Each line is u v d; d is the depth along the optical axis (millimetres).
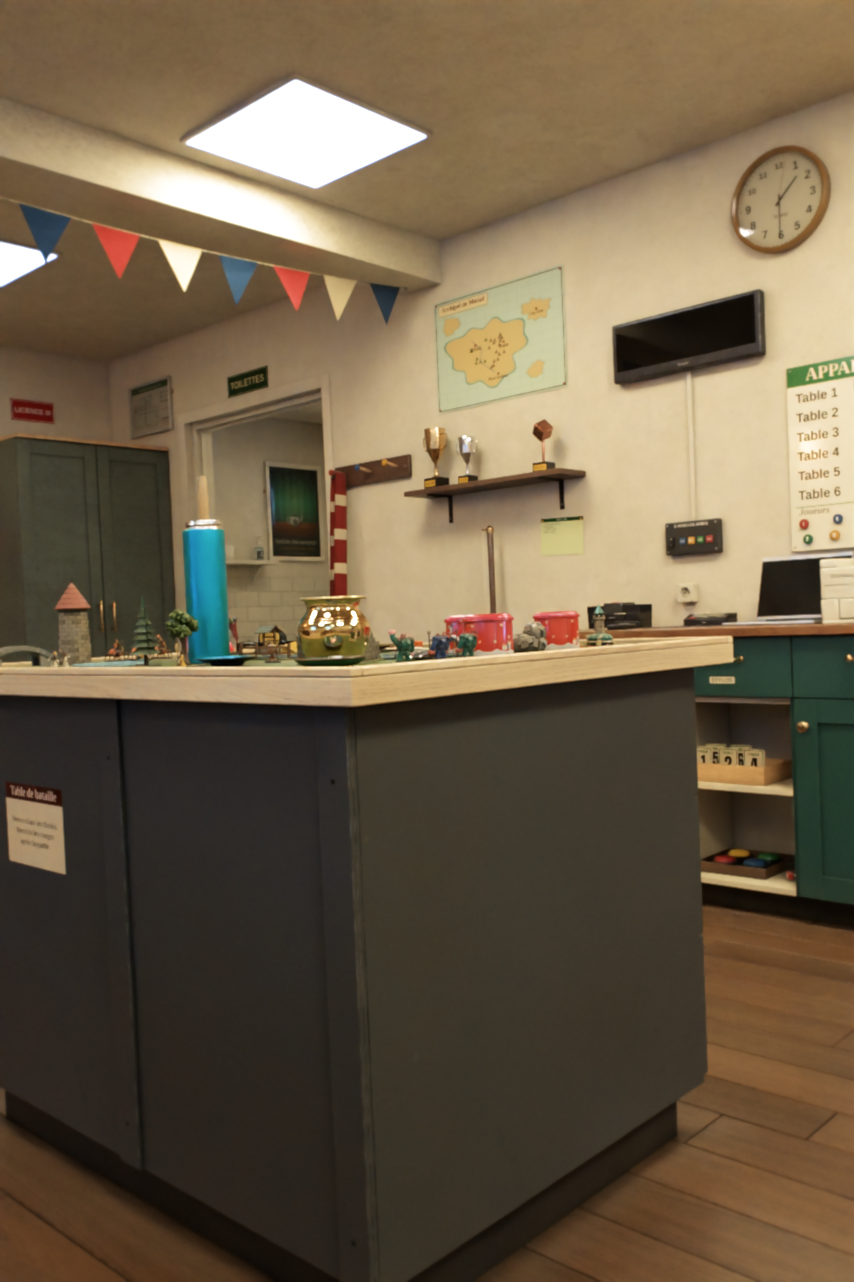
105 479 5929
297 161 3832
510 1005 1606
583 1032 1738
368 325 5073
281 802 1483
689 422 3956
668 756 1933
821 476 3631
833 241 3578
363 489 5152
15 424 6188
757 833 3839
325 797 1408
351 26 3007
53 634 5710
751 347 3743
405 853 1449
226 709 1557
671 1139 1985
